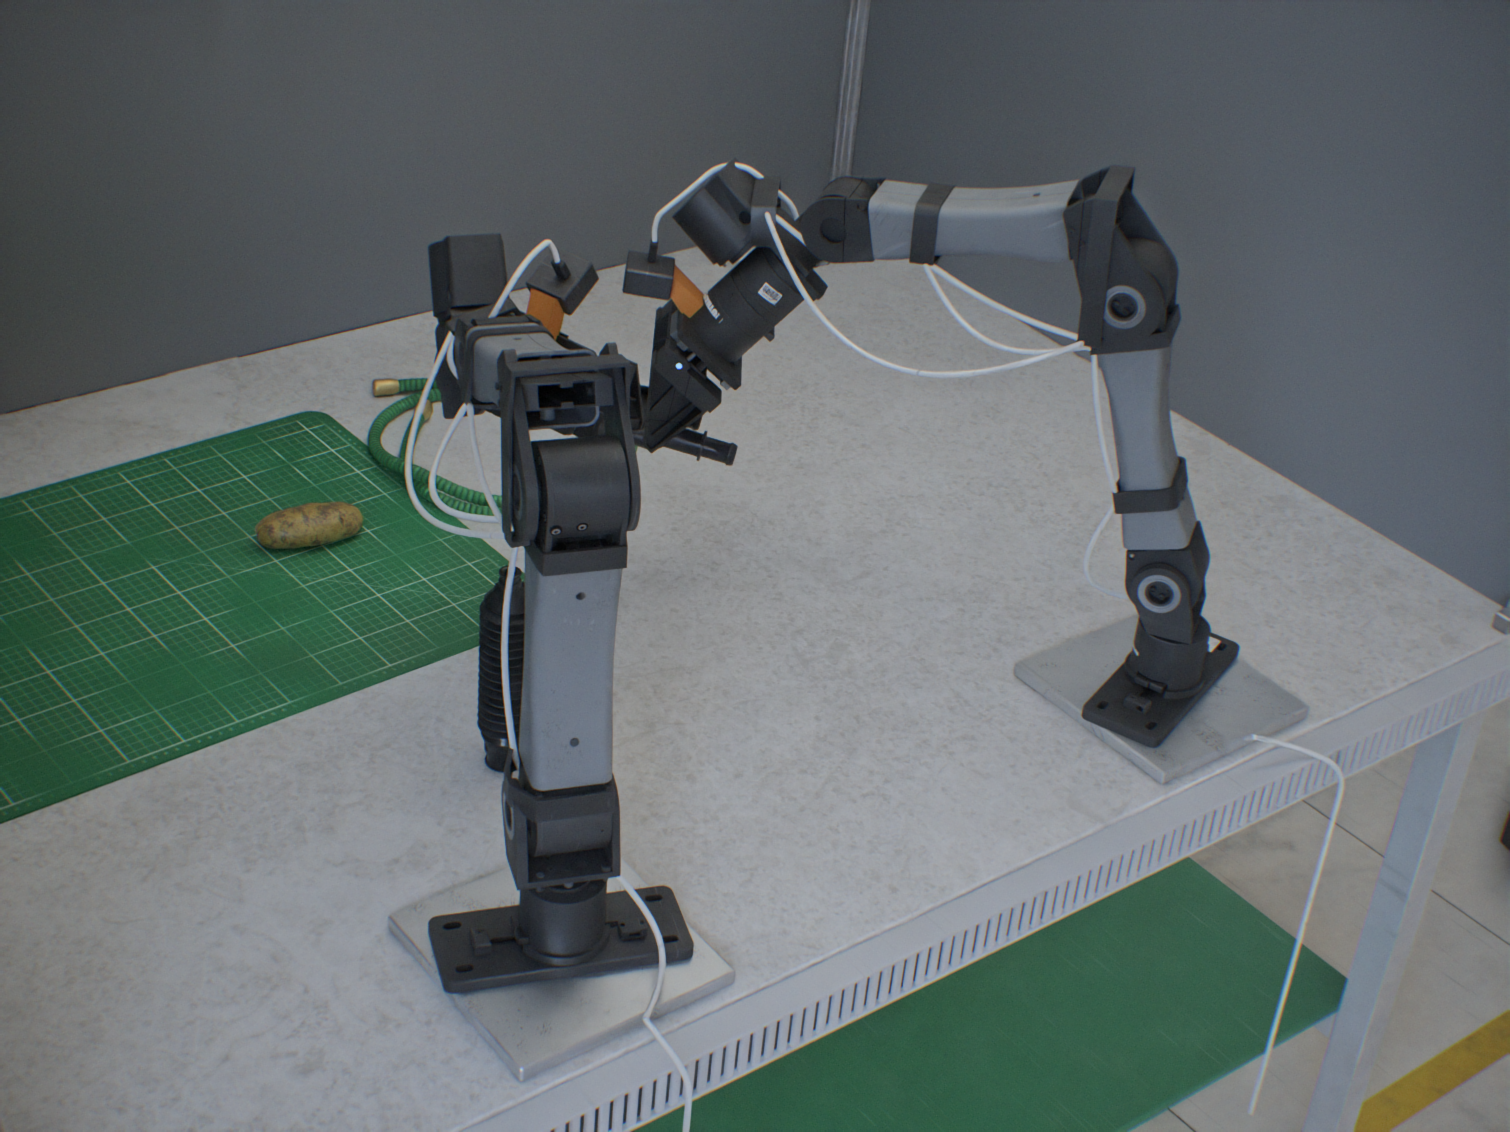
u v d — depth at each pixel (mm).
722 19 2630
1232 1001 2466
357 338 2503
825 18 2727
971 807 1886
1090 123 2491
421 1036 1615
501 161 2534
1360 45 2173
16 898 1703
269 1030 1609
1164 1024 2427
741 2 2636
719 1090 2295
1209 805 1919
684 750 1921
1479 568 2227
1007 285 2672
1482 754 3295
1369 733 2027
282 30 2290
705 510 2253
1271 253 2332
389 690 1960
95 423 2303
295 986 1648
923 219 1858
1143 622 1966
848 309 2661
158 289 2345
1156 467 1902
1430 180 2150
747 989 1682
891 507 2287
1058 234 1826
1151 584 1945
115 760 1846
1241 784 1948
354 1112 1550
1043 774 1932
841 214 1885
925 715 1991
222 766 1854
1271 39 2257
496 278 1765
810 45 2733
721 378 1975
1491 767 3269
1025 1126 2287
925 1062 2351
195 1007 1622
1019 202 1841
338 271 2471
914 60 2697
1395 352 2238
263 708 1920
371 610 2056
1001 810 1886
